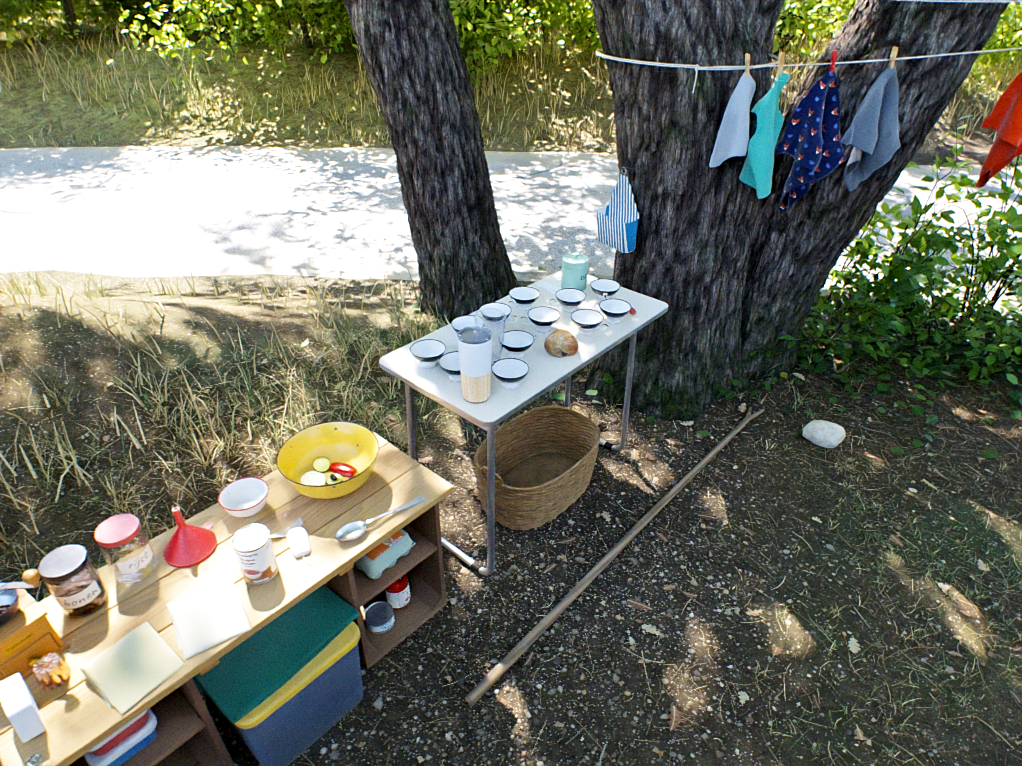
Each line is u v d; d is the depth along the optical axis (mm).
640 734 1650
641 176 2393
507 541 2192
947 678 1781
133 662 1210
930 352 2799
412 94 2769
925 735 1647
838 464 2539
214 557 1447
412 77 2739
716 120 2216
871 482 2454
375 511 1574
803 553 2159
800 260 2684
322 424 1695
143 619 1308
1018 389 3000
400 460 1733
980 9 2137
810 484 2442
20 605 1198
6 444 1966
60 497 1970
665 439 2653
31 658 1187
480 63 7299
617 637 1889
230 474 2242
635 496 2381
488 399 1703
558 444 2547
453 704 1713
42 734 1109
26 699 1074
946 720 1678
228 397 2421
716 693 1745
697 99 2164
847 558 2134
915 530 2246
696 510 2323
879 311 3151
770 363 3004
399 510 1567
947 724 1671
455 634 1890
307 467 1669
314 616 1593
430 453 2552
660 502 2309
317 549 1471
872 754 1605
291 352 2729
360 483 1569
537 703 1716
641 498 2372
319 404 2569
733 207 2422
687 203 2352
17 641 1161
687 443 2641
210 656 1243
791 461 2545
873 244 3075
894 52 2074
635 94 2276
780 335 2914
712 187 2329
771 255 2726
